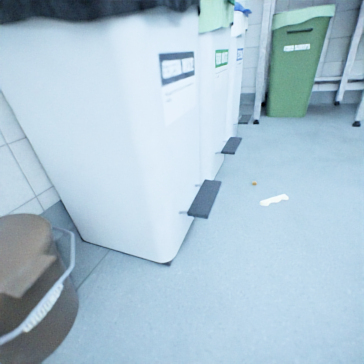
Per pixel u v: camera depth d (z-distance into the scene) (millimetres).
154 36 288
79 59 286
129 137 327
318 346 347
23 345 318
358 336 353
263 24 1111
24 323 274
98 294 460
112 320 411
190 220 591
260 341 360
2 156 474
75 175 433
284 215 621
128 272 501
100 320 413
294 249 515
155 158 352
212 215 650
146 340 376
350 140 1034
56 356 368
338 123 1260
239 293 434
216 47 579
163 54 316
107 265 524
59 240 616
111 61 270
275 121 1406
